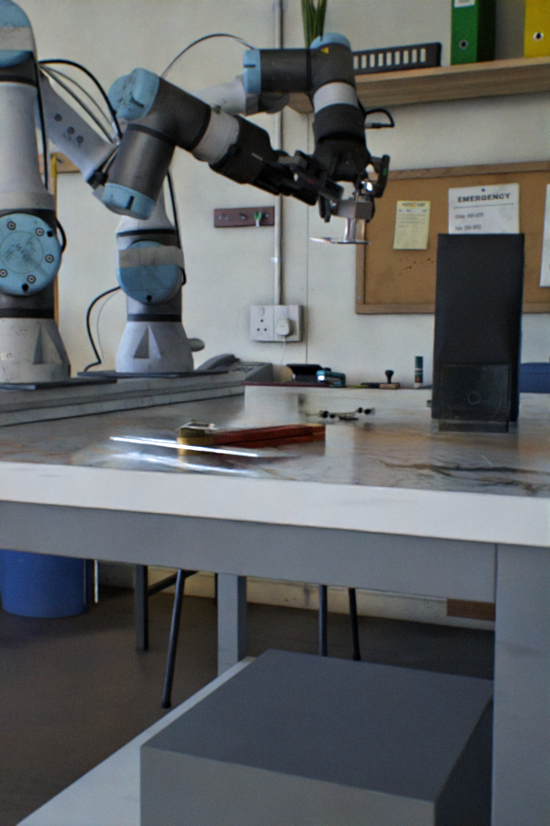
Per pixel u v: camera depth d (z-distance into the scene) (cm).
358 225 304.4
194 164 326.5
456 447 92.9
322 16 291.5
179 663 269.0
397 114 299.1
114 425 113.8
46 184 117.6
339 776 105.8
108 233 341.2
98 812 138.0
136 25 330.8
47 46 344.8
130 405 137.5
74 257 347.3
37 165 112.3
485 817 127.6
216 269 326.4
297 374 303.1
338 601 317.5
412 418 124.6
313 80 141.1
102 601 330.8
